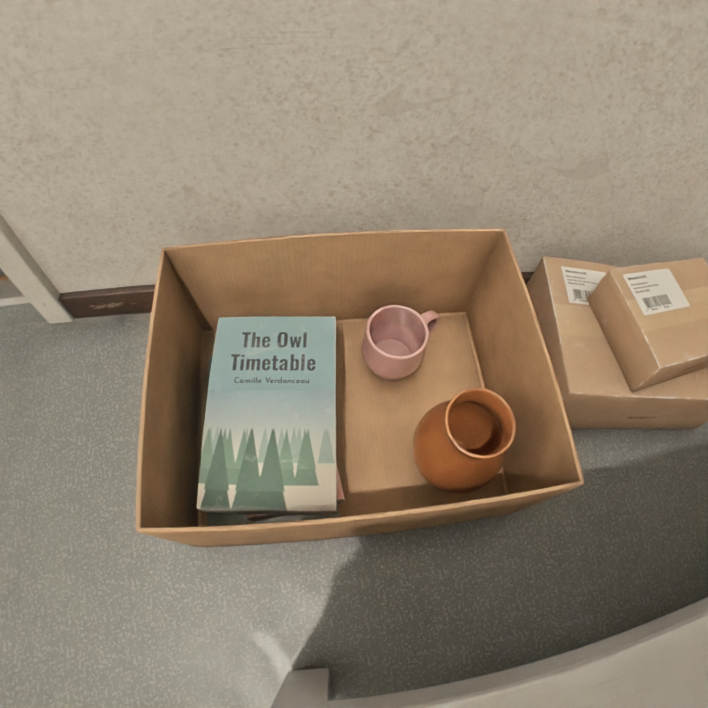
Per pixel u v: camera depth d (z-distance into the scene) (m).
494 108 0.424
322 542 0.550
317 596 0.518
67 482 0.552
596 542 0.563
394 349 0.669
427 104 0.418
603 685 0.284
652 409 0.563
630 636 0.332
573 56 0.360
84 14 0.280
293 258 0.547
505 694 0.283
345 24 0.333
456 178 0.514
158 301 0.472
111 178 0.453
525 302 0.502
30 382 0.614
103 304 0.647
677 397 0.530
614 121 0.431
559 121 0.437
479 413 0.563
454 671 0.481
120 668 0.448
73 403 0.606
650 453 0.627
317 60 0.365
